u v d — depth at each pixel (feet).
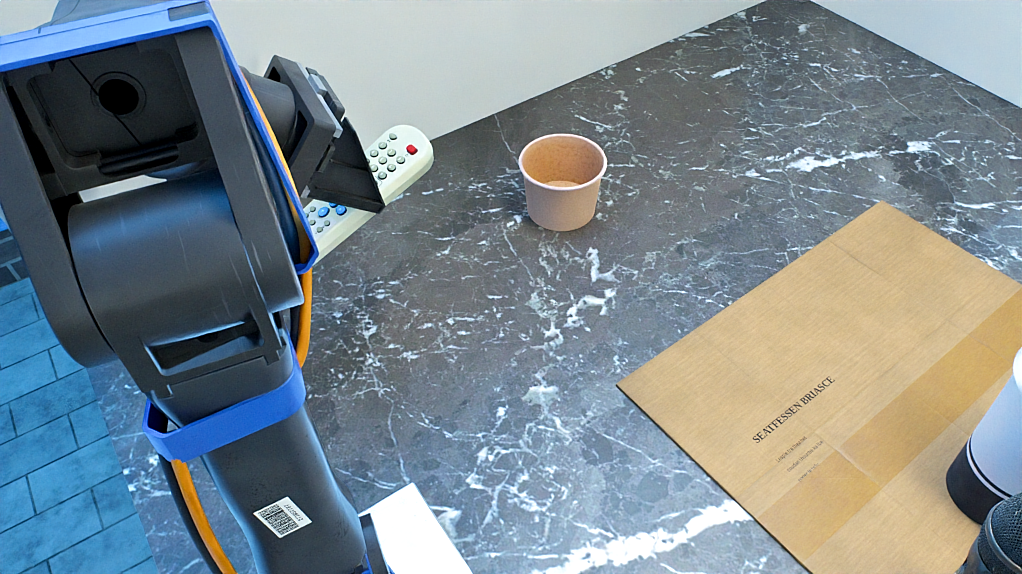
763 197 2.943
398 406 2.350
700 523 2.070
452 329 2.548
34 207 0.850
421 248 2.808
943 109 3.290
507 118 3.332
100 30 0.862
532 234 2.841
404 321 2.577
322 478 1.278
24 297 6.088
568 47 3.360
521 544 2.045
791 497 2.098
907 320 2.502
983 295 2.564
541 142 2.858
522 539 2.054
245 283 0.933
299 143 1.785
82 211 0.913
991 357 2.393
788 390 2.333
